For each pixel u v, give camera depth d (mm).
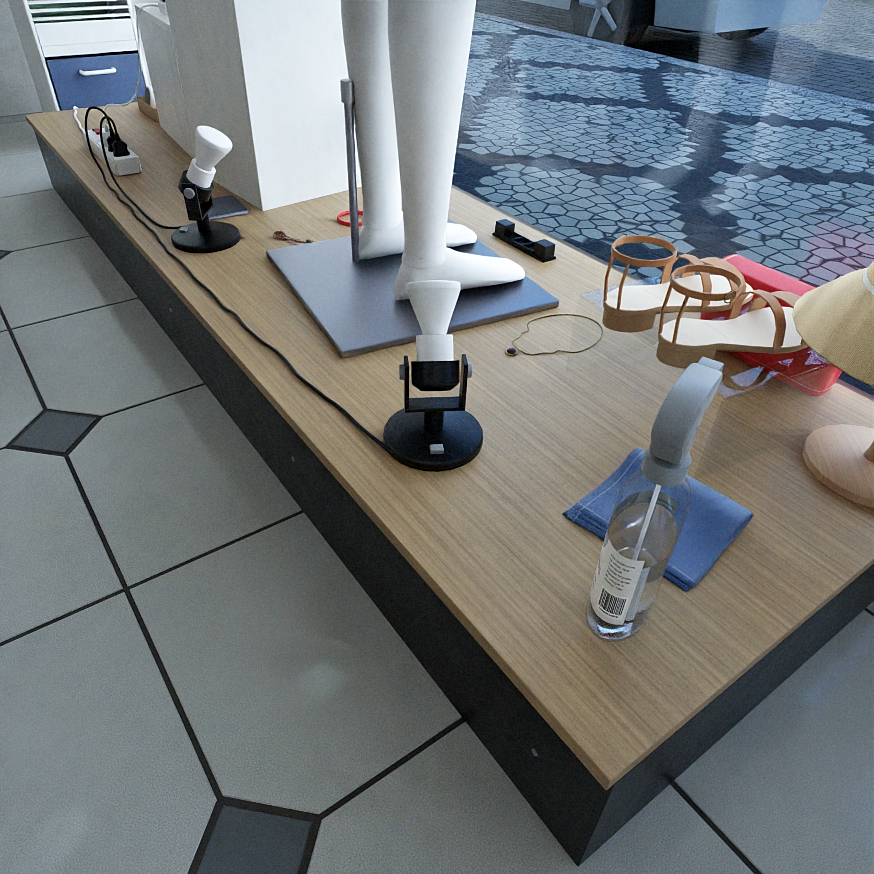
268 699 781
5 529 967
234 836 669
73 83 2189
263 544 962
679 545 708
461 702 756
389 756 735
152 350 1340
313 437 834
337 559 945
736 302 812
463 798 704
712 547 705
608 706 573
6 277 1556
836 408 919
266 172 1353
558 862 661
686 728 597
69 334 1376
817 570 696
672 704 576
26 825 670
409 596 771
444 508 747
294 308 1082
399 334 1007
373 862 655
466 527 726
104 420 1166
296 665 816
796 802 712
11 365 1283
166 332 1379
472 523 731
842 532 739
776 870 662
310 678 803
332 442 828
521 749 667
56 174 1847
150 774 712
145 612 867
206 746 737
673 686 589
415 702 784
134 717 759
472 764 731
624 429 868
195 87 1398
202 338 1144
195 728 752
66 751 727
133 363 1303
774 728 775
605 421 879
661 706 574
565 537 720
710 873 657
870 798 718
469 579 672
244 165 1371
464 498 761
